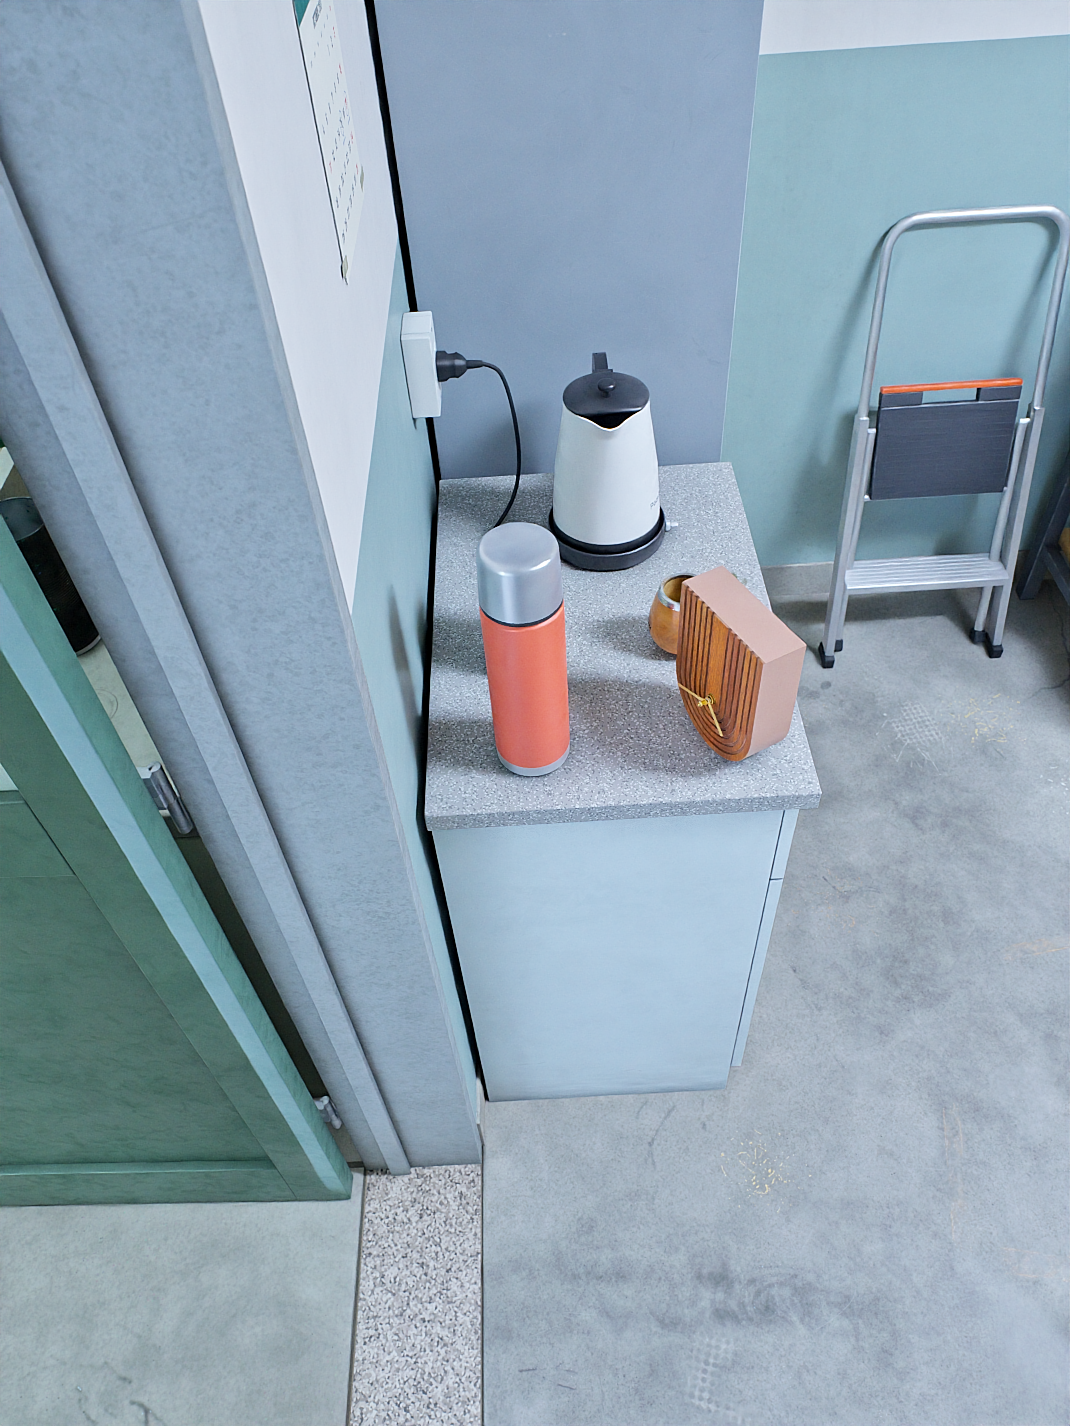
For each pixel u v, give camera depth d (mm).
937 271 2102
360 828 1065
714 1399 1559
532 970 1519
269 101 708
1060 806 2242
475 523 1566
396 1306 1663
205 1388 1601
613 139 1313
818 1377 1571
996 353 2241
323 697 919
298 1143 1571
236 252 628
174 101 566
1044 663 2523
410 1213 1755
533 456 1656
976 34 1793
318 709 930
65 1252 1741
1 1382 1619
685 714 1292
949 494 2315
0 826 967
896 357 2240
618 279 1447
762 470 2443
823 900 2117
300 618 849
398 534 1223
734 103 1287
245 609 839
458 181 1343
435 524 1666
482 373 1546
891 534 2599
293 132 778
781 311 2153
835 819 2248
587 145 1317
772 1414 1543
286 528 781
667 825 1263
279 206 719
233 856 1094
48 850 996
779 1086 1868
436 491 1715
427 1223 1744
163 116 571
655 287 1458
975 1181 1746
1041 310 2172
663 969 1531
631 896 1379
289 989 1313
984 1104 1830
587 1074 1799
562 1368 1595
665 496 1588
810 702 2476
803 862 2180
